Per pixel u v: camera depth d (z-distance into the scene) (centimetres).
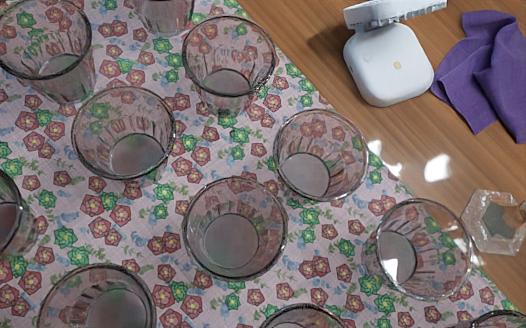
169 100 51.7
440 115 55.2
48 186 47.4
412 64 54.0
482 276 49.8
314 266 48.1
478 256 50.5
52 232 46.2
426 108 55.2
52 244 45.8
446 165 53.3
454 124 55.0
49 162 48.2
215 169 50.0
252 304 46.3
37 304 44.1
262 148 51.3
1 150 48.0
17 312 43.7
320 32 56.7
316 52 55.8
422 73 53.8
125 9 54.5
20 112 49.4
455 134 54.6
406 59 54.1
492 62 54.7
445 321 47.9
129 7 54.6
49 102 50.1
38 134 48.9
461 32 59.1
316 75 54.9
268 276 47.3
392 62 53.8
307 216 49.6
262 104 52.8
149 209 47.9
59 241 46.0
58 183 47.6
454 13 59.8
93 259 45.8
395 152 53.1
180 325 45.0
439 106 55.5
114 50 52.8
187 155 50.1
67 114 49.9
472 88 56.2
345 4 58.3
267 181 50.2
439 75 56.6
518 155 54.8
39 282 44.7
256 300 46.4
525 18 60.9
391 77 53.2
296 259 48.1
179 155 50.0
